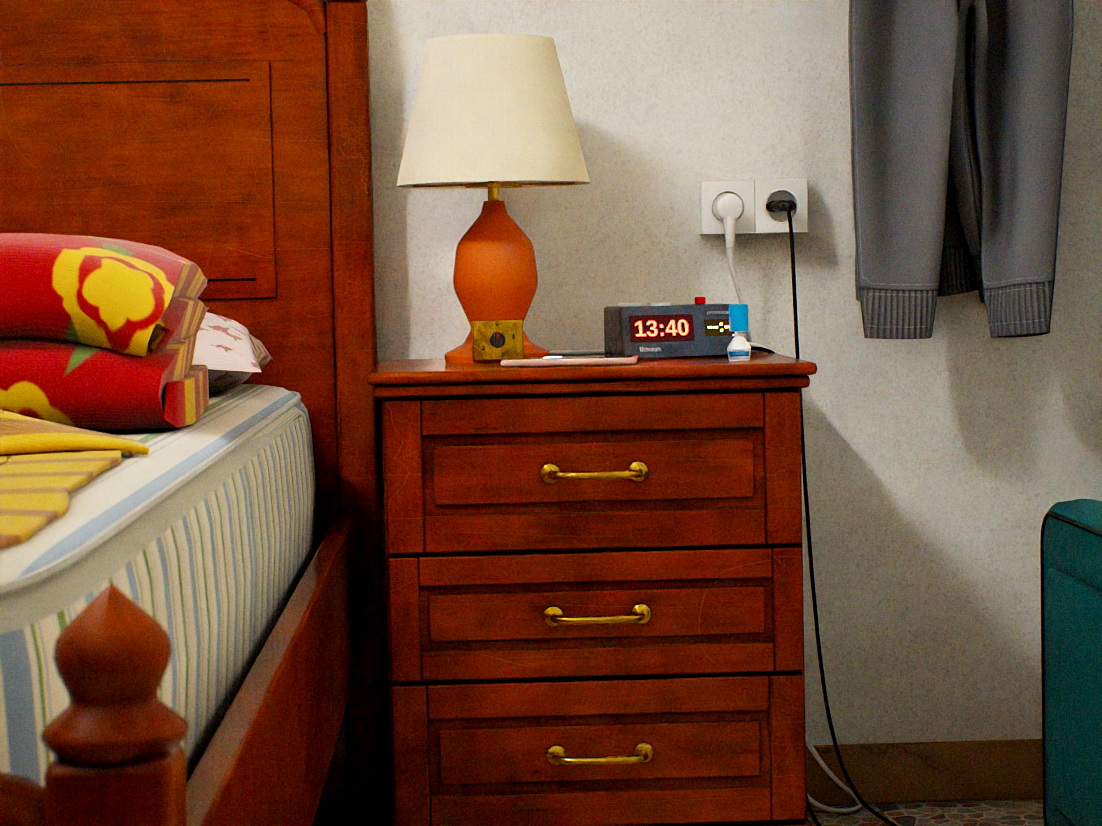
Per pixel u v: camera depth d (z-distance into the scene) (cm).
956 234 286.0
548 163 264.8
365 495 284.4
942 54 274.7
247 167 282.2
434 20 287.3
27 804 88.8
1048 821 266.7
